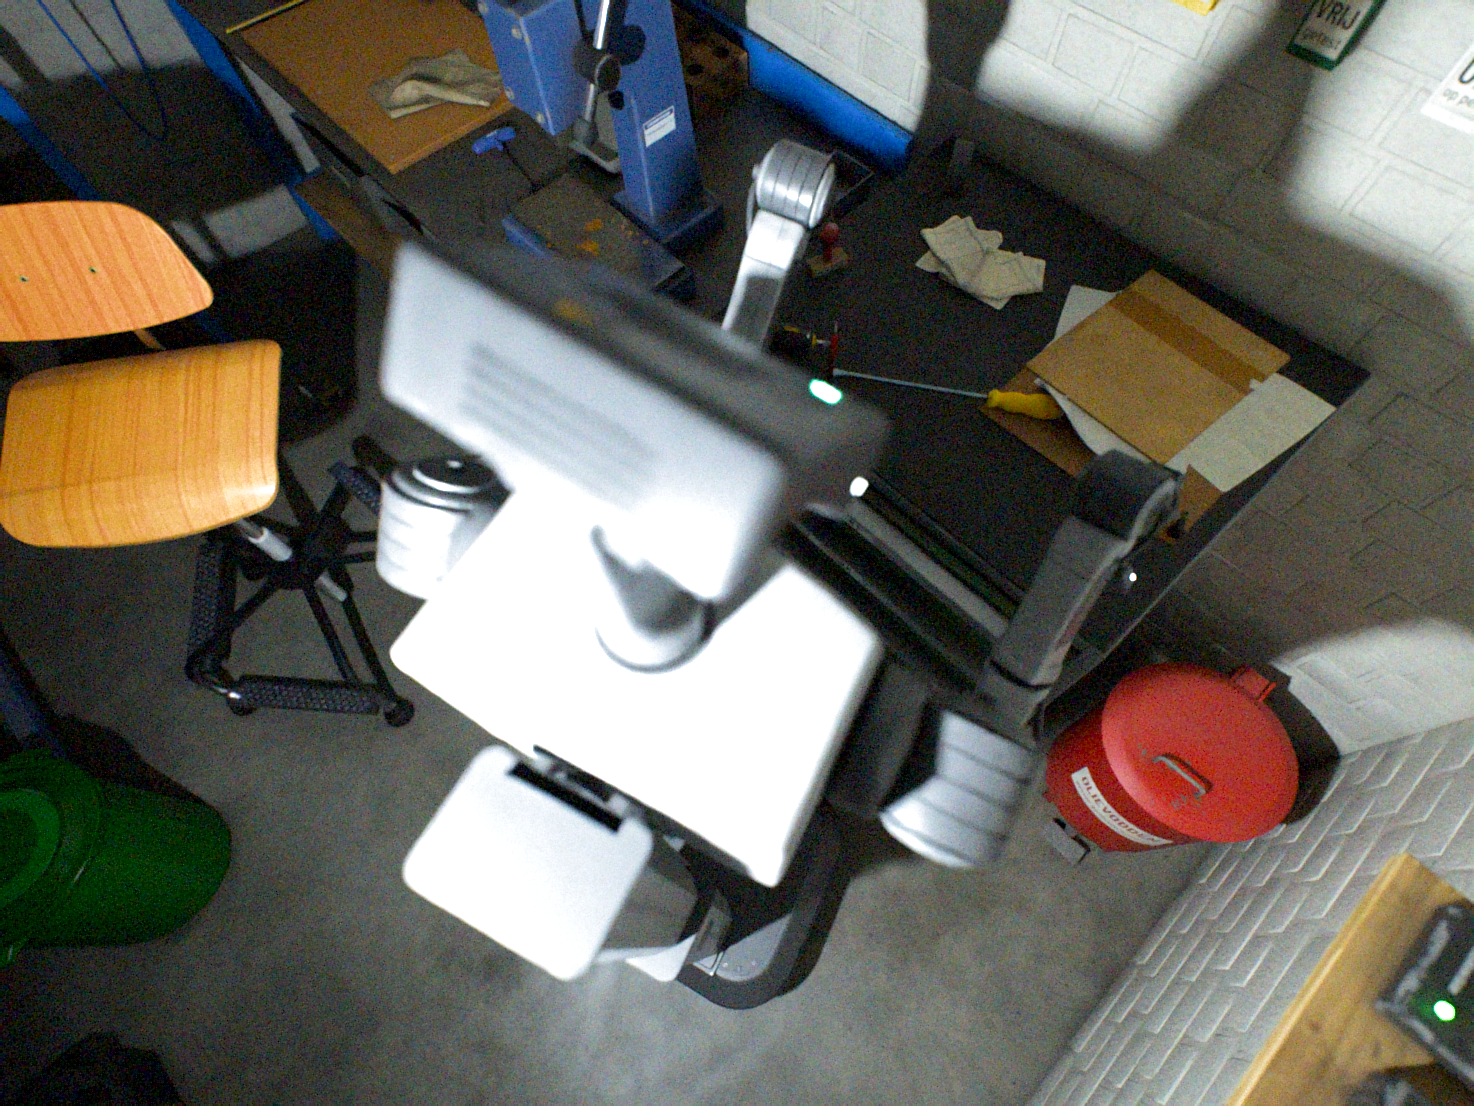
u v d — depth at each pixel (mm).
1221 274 1124
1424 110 826
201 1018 1634
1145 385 1042
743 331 818
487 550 525
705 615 487
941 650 1086
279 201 2537
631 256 1254
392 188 1420
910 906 1693
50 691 1943
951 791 494
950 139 1276
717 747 463
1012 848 1742
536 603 507
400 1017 1624
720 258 1340
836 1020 1605
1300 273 1054
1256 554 1401
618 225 1284
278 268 2553
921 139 1349
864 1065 1572
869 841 1750
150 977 1669
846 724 474
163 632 2004
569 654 491
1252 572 1434
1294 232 1025
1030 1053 1579
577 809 703
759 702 475
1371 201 948
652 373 274
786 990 1628
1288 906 1297
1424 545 1175
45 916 1342
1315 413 1026
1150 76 1033
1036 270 1139
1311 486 1240
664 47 1100
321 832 1783
